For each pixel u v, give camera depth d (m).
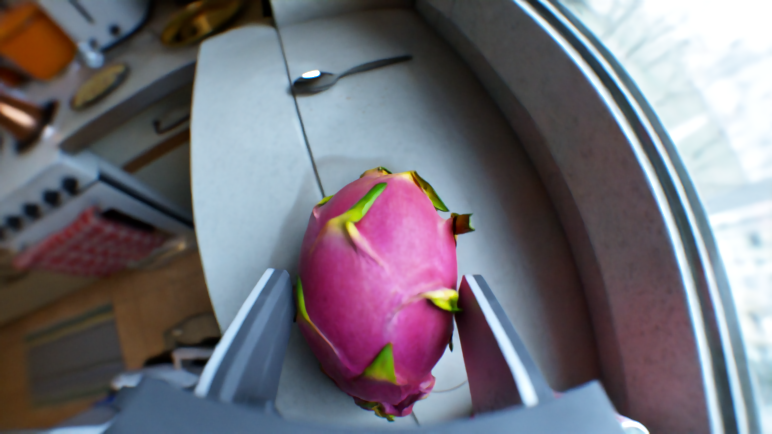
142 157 0.410
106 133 0.292
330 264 0.083
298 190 0.161
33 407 0.512
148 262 0.764
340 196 0.103
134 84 0.252
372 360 0.077
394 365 0.078
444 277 0.090
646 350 0.087
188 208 0.722
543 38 0.102
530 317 0.155
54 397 0.571
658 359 0.079
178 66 0.268
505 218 0.172
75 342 0.701
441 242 0.095
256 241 0.149
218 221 0.149
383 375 0.073
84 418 0.173
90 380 0.666
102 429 0.166
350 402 0.129
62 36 0.224
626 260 0.100
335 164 0.168
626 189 0.092
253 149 0.165
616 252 0.107
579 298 0.163
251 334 0.058
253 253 0.147
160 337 0.845
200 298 0.939
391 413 0.088
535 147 0.177
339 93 0.185
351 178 0.167
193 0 0.311
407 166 0.173
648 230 0.083
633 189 0.087
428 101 0.192
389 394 0.079
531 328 0.153
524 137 0.185
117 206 0.414
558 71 0.106
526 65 0.126
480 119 0.194
